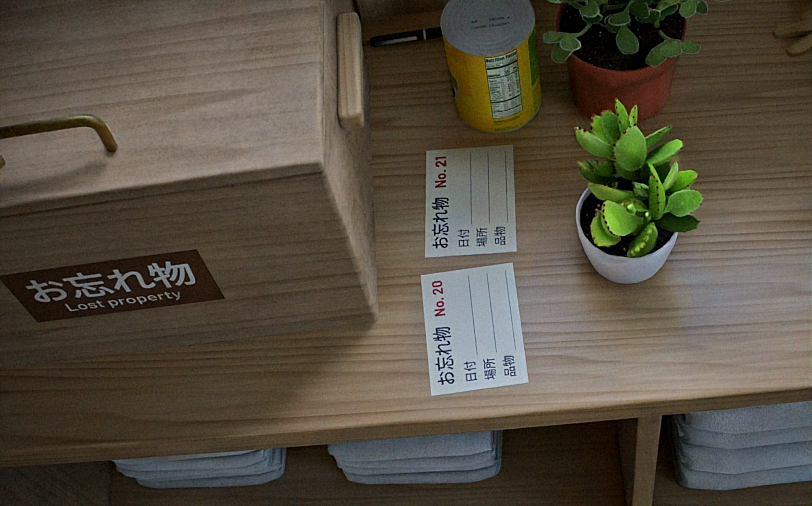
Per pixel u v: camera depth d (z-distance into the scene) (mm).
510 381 858
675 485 1192
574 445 1224
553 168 951
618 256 842
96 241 759
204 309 850
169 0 791
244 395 871
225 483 1217
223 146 721
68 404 879
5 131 701
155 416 868
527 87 940
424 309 895
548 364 863
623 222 817
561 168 951
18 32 790
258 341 894
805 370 843
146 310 843
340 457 1149
